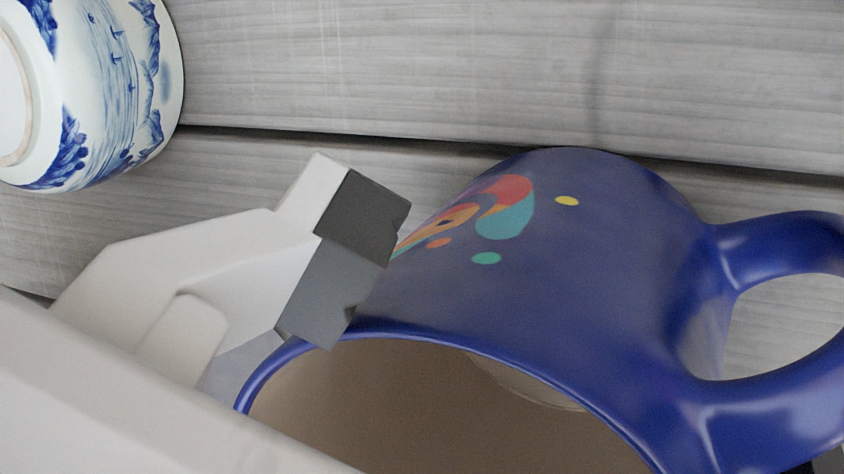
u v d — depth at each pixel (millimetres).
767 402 85
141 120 199
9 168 194
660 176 166
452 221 128
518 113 174
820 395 83
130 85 189
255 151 212
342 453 143
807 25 139
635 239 123
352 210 81
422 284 98
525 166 157
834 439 85
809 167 150
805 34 140
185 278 61
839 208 150
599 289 101
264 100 204
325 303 82
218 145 218
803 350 166
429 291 96
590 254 111
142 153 212
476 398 188
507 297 93
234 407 106
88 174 198
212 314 60
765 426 85
